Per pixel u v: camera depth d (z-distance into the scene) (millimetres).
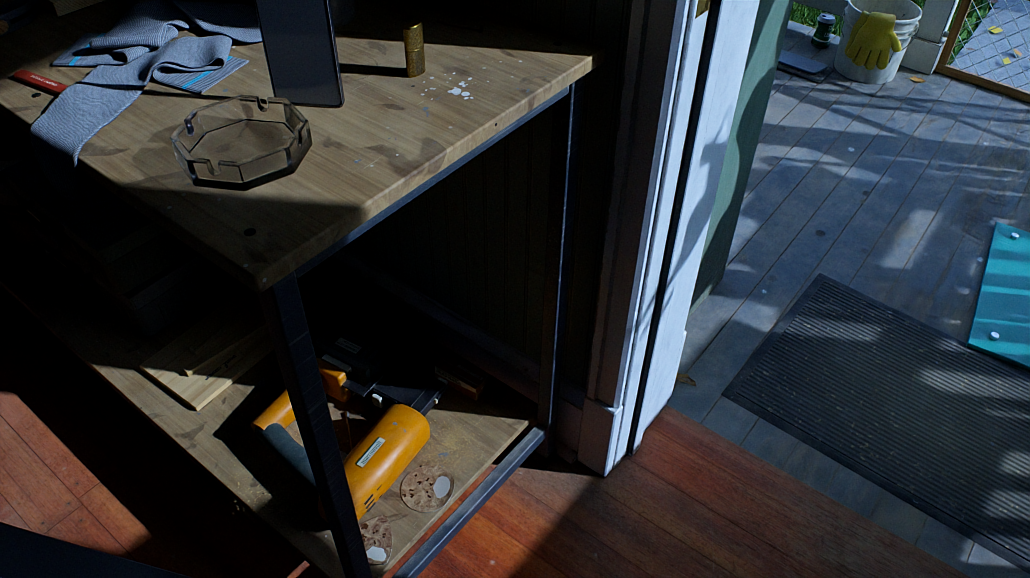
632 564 1352
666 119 952
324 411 816
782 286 1871
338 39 930
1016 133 2410
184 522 1393
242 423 1385
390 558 1205
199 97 829
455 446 1358
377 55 901
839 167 2240
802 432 1556
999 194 2162
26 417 1552
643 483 1471
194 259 1527
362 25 958
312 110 812
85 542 1358
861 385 1643
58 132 770
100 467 1472
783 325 1771
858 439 1542
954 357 1704
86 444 1509
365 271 1633
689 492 1458
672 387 1594
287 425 1355
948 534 1397
